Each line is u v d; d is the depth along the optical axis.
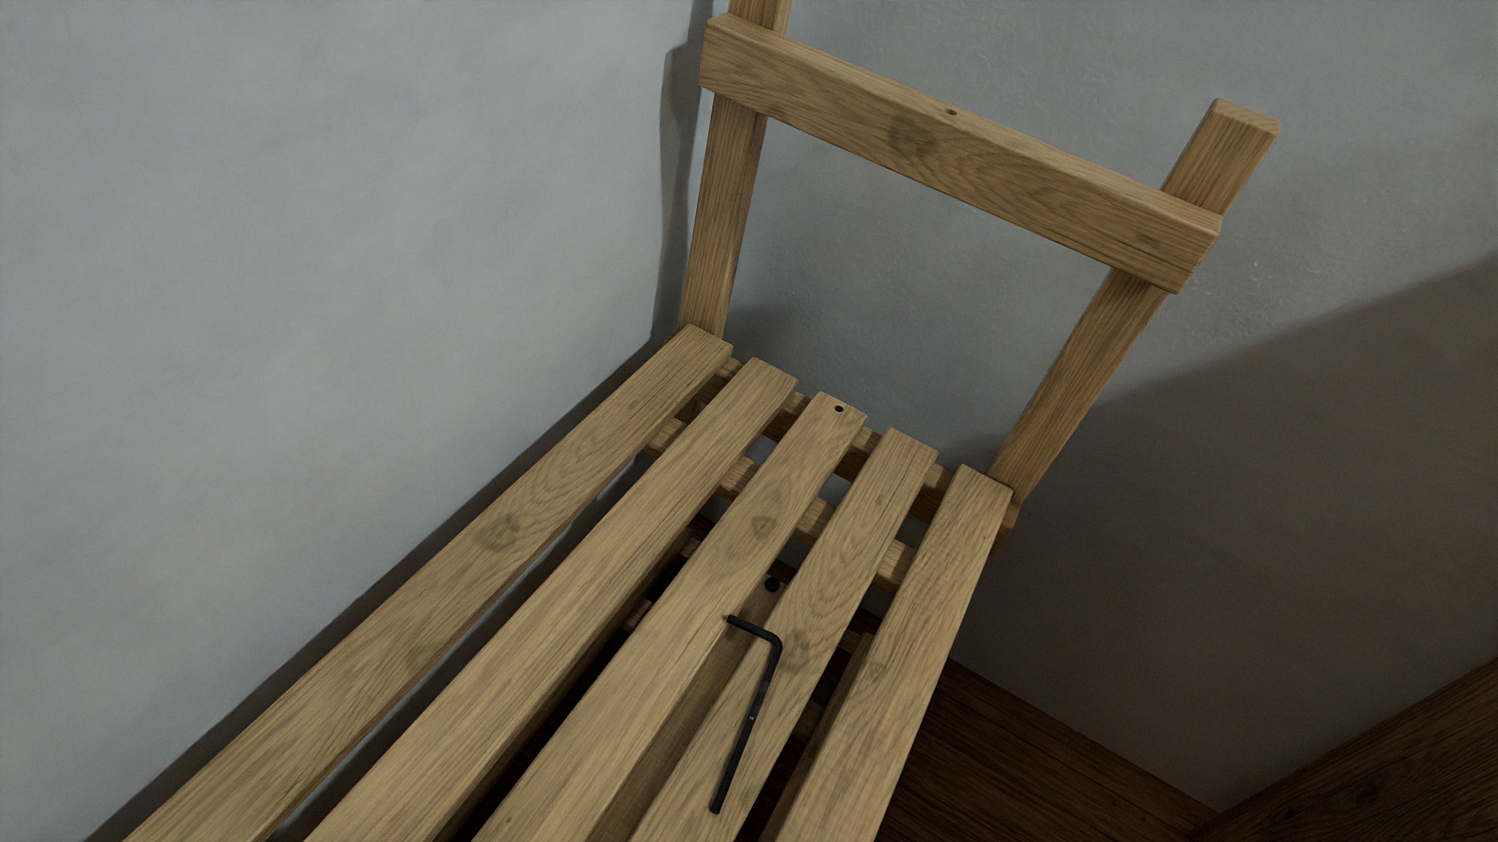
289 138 0.261
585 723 0.357
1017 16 0.448
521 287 0.421
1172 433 0.548
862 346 0.632
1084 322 0.428
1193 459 0.552
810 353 0.662
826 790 0.358
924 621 0.430
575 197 0.427
